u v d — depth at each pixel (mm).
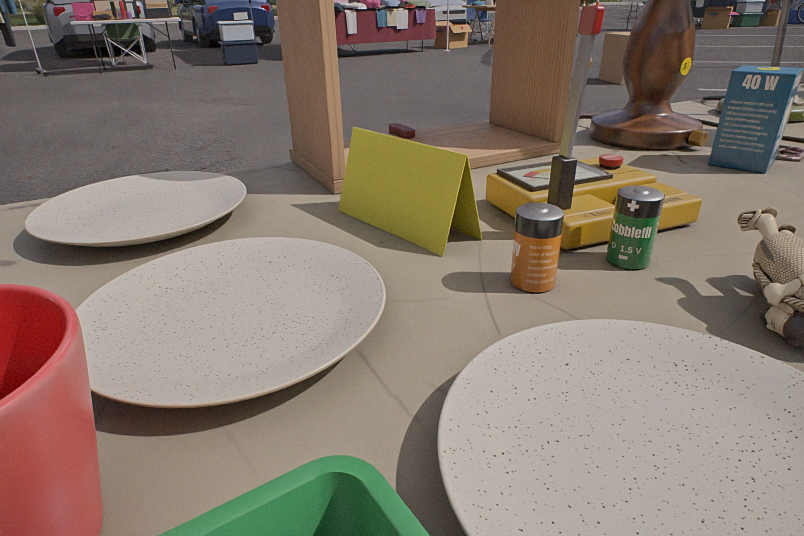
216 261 408
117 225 496
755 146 610
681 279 394
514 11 714
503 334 335
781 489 218
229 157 3532
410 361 313
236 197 528
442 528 214
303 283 385
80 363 179
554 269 376
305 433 262
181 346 318
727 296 371
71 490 181
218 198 549
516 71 738
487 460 228
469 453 227
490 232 481
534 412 260
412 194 460
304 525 193
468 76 6860
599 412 260
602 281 394
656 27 682
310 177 643
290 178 641
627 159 681
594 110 4673
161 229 484
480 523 194
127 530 216
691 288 382
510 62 745
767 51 8780
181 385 279
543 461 233
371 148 496
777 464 229
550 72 681
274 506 183
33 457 159
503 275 406
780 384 262
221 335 328
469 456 226
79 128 4485
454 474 213
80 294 394
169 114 4963
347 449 252
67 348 170
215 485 235
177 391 270
